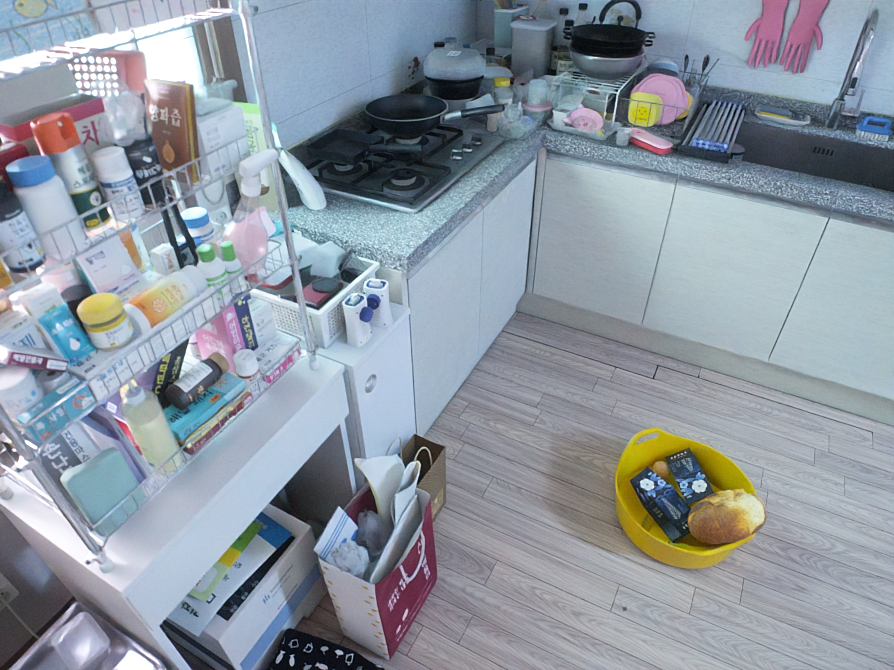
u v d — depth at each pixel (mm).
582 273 2310
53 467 879
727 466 1843
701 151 1866
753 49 2136
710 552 1572
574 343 2478
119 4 739
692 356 2347
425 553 1501
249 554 1342
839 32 1997
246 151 967
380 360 1449
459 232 1697
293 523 1434
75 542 969
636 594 1624
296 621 1513
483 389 2267
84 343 840
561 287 2396
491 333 2247
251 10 853
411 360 1613
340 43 1844
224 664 1350
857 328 1910
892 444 2029
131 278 953
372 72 2038
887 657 1463
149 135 812
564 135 2031
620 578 1662
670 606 1594
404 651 1508
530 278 2444
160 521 1004
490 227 1907
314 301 1327
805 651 1486
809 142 2119
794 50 2077
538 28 2228
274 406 1220
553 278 2389
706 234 1984
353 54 1917
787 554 1708
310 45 1728
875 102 2062
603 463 1985
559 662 1483
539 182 2175
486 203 1822
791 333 2034
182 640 1445
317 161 1802
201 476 1080
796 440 2052
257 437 1155
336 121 1946
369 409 1473
